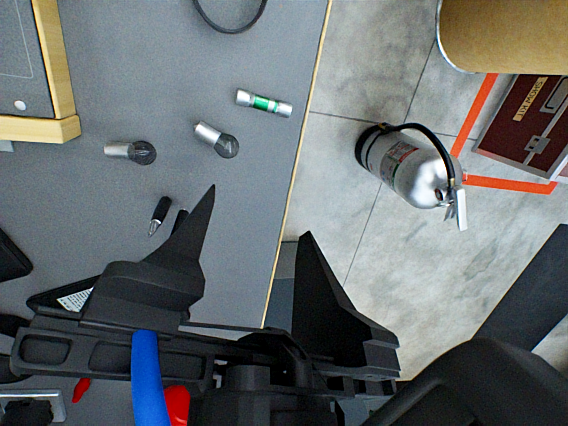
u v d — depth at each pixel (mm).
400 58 967
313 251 178
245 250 347
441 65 998
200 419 92
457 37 870
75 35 219
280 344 109
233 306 392
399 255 1433
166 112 256
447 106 1077
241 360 118
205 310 388
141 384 71
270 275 373
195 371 102
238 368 86
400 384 2055
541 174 919
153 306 93
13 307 340
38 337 79
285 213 329
